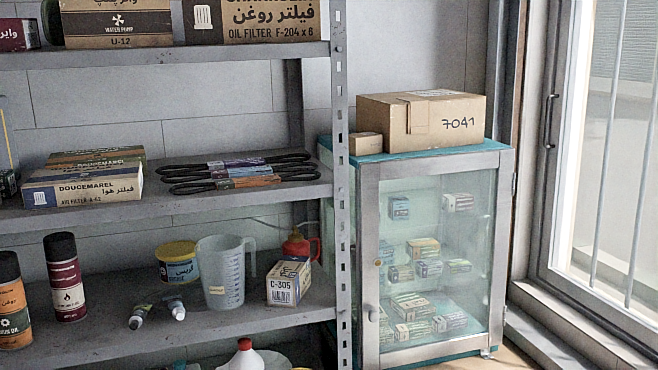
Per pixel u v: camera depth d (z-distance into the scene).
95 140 1.465
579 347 1.472
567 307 1.570
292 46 1.138
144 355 1.658
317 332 1.814
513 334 1.603
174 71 1.479
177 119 1.513
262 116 1.579
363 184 1.302
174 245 1.510
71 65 1.028
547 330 1.582
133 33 1.115
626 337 1.393
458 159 1.360
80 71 1.413
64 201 1.122
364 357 1.428
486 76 1.589
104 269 1.558
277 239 1.689
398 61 1.658
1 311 1.150
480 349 1.556
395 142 1.365
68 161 1.293
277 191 1.209
